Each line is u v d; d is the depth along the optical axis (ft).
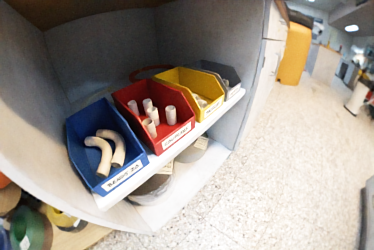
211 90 1.250
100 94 1.626
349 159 1.684
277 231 1.252
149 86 1.202
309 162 2.061
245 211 1.647
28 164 0.210
